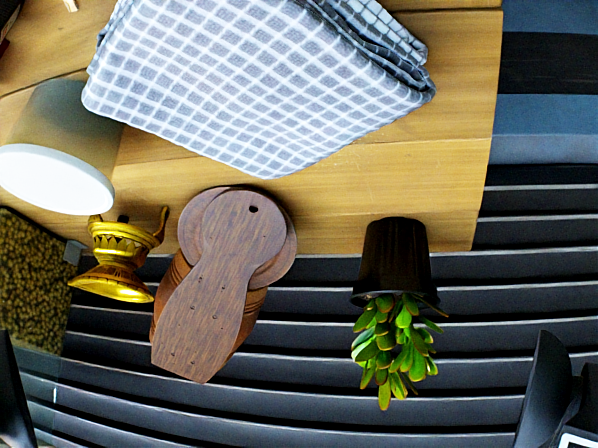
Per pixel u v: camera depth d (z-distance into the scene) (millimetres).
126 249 535
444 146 399
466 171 435
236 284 545
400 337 505
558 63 766
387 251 531
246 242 520
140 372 842
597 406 84
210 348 591
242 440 749
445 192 481
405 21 268
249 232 515
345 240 644
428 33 275
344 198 519
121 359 880
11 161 314
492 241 780
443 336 735
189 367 609
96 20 279
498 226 787
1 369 95
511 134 735
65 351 925
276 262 548
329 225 598
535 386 99
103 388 861
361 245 657
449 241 614
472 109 344
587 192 758
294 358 784
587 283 688
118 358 883
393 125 379
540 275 728
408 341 498
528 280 725
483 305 738
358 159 437
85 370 890
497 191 813
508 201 801
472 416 664
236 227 514
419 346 448
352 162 443
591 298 681
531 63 783
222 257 531
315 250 694
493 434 632
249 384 782
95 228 539
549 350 105
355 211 549
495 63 290
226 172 485
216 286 548
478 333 719
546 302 705
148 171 496
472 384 687
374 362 560
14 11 241
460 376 699
